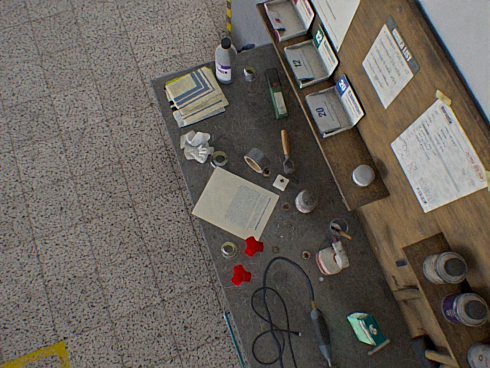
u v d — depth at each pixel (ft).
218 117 5.587
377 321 4.892
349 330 4.850
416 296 4.000
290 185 5.344
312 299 4.866
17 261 7.713
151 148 8.468
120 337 7.396
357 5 3.527
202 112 5.550
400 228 4.176
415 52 2.992
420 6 2.921
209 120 5.569
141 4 9.484
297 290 4.961
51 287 7.601
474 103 2.736
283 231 5.164
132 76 8.934
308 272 5.028
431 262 3.226
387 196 4.173
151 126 8.610
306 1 4.423
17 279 7.619
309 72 4.460
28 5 9.362
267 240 5.124
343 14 3.812
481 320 3.024
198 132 5.290
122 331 7.426
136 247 7.871
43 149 8.374
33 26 9.206
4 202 8.028
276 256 5.070
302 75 4.398
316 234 5.169
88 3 9.438
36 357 7.249
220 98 5.603
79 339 7.361
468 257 3.219
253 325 4.826
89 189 8.167
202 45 9.227
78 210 8.037
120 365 7.262
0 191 8.088
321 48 4.425
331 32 4.171
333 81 4.497
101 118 8.620
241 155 5.439
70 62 8.977
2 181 8.148
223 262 5.025
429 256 3.358
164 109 5.591
